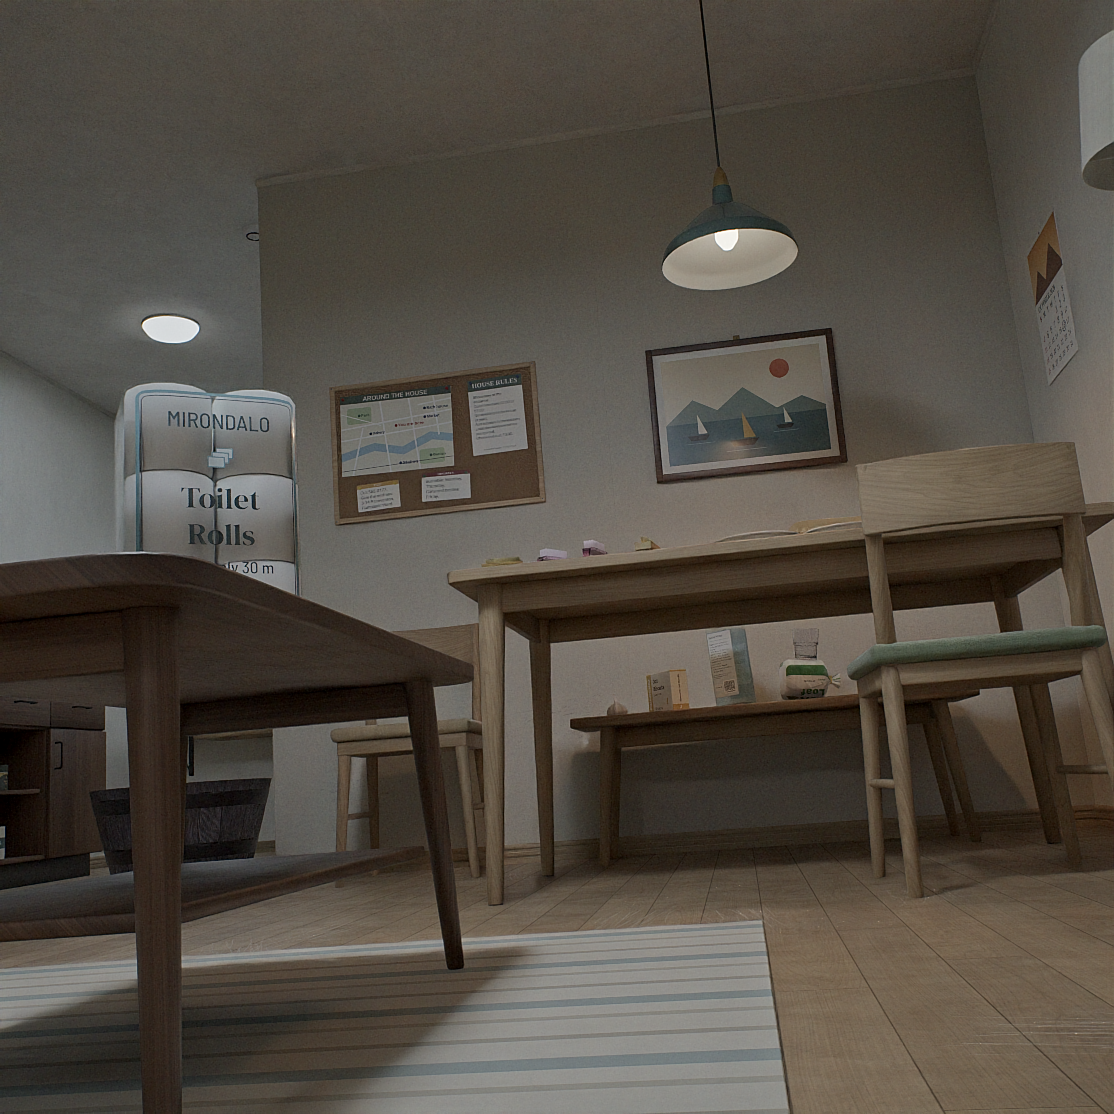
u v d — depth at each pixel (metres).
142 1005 0.793
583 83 3.851
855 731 3.602
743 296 3.922
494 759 2.472
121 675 1.274
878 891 2.132
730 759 3.644
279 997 1.442
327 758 3.845
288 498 1.441
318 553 3.985
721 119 4.055
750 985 1.273
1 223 4.463
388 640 1.252
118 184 4.248
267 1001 1.420
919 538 2.424
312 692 1.627
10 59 3.521
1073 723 3.510
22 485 5.710
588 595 2.529
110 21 3.386
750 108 4.040
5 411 5.638
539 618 3.154
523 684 3.790
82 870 5.223
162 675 0.854
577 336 3.988
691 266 3.101
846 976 1.313
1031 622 3.582
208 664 1.239
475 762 3.658
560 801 3.701
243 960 1.823
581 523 3.861
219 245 4.759
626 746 3.461
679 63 3.785
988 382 3.741
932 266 3.841
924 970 1.315
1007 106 3.605
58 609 0.853
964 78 3.946
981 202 3.856
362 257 4.171
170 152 4.069
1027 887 2.027
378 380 4.071
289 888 1.093
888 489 2.113
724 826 3.609
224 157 4.124
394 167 4.218
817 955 1.471
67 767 5.086
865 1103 0.824
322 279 4.179
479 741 3.571
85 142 3.973
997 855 2.686
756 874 2.658
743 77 3.889
